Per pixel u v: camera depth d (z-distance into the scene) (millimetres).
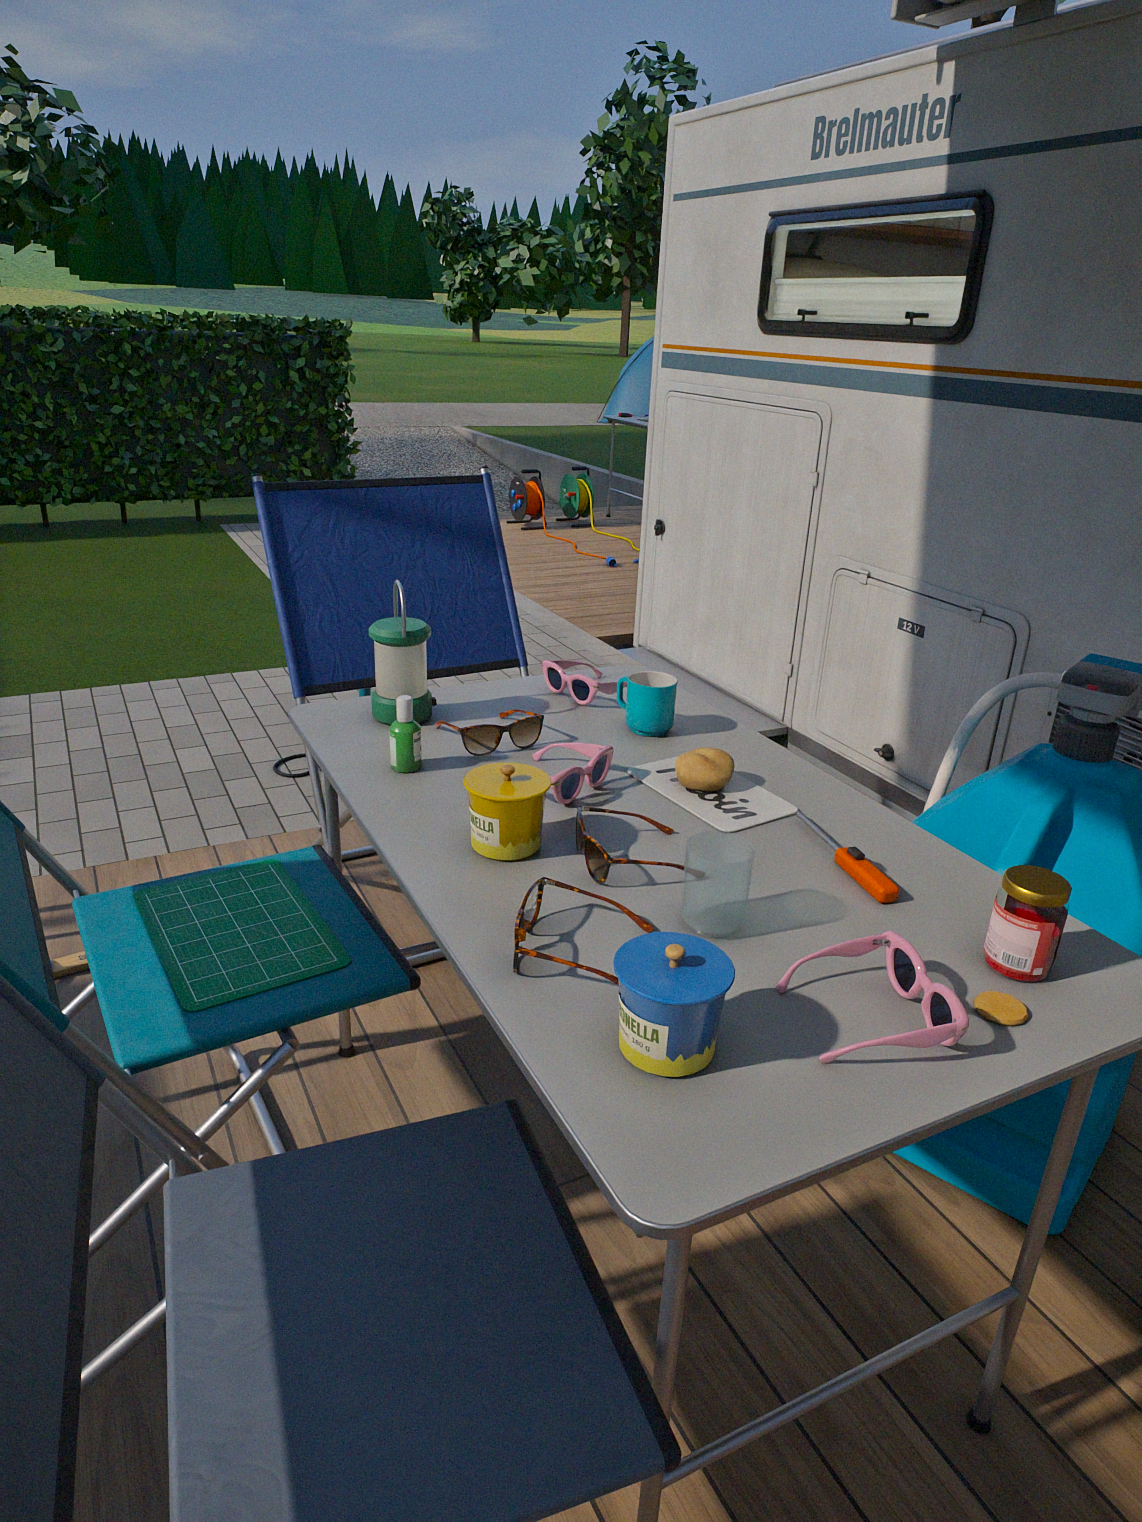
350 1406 891
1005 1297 1232
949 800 1767
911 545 3030
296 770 3152
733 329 3627
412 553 2328
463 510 2399
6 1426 687
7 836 1487
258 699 3703
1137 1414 1370
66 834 2718
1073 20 2348
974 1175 1682
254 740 3355
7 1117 892
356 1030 2030
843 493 3253
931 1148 1722
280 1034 1388
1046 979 1079
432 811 1382
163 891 1648
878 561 3160
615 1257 1564
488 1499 826
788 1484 1268
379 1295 993
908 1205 1681
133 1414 1314
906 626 3083
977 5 2471
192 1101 1831
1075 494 2526
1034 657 2703
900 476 3029
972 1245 1613
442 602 2350
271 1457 849
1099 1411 1371
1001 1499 1262
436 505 2369
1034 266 2535
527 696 1814
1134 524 2401
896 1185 1720
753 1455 1299
